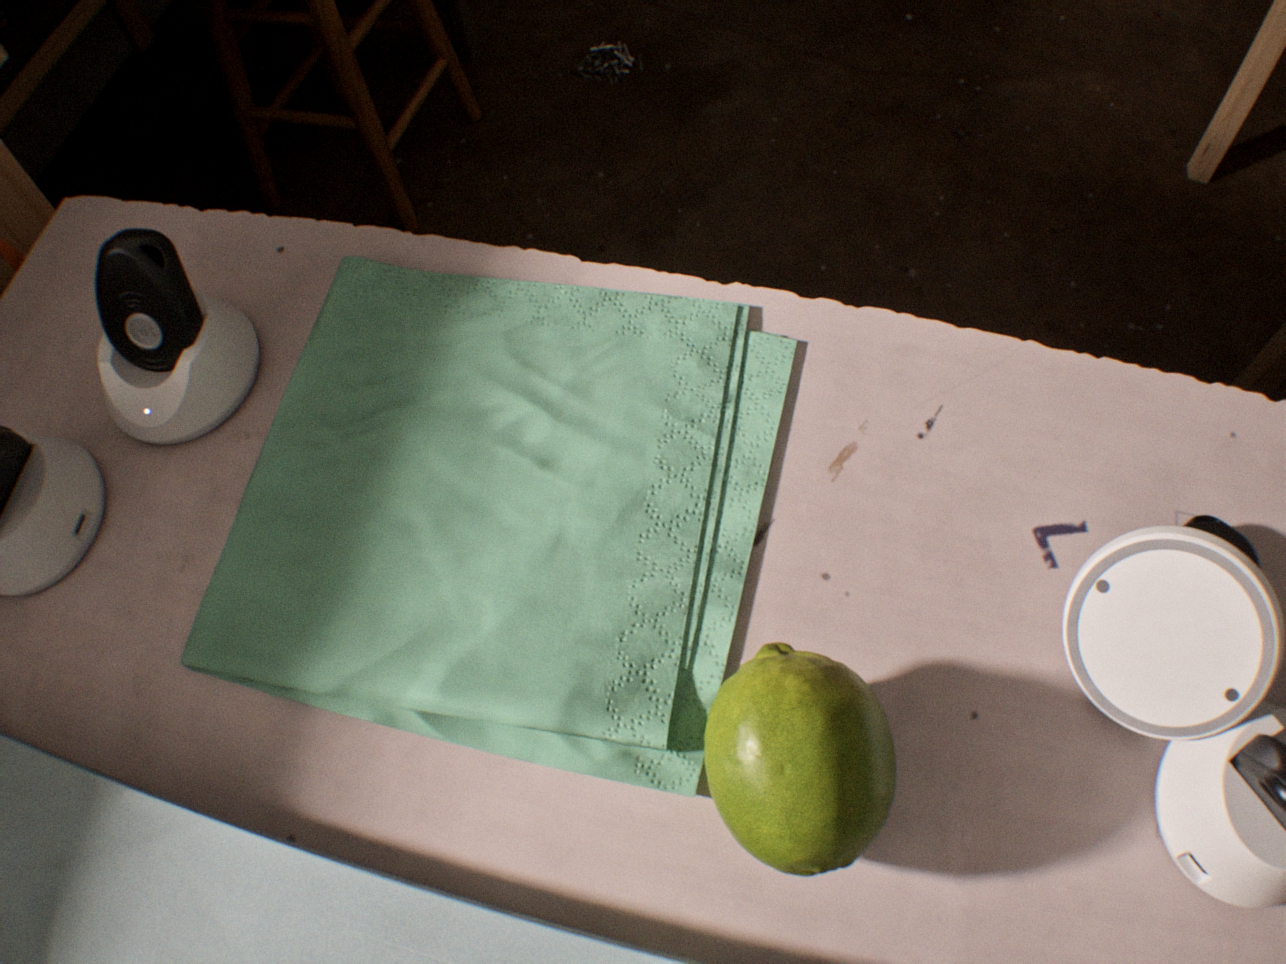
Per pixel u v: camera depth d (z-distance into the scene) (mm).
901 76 1665
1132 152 1567
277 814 303
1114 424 348
